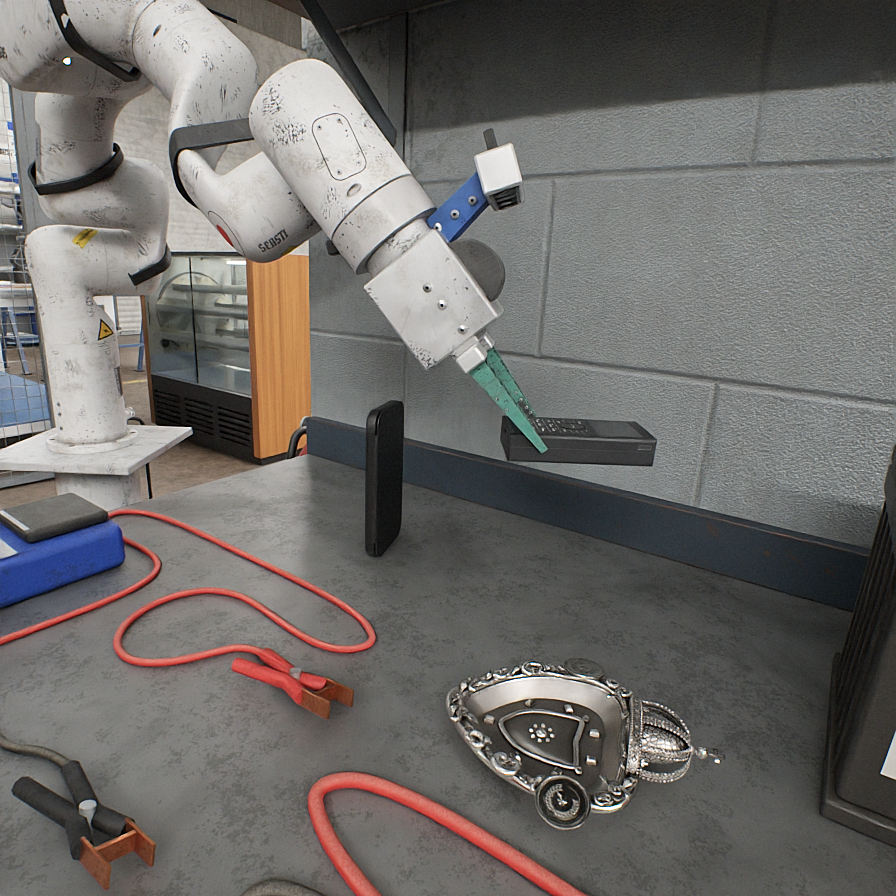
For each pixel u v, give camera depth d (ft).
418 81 2.329
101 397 2.706
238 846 0.942
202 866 0.904
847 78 1.553
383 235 1.258
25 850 0.904
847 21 1.524
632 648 1.528
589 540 2.171
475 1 2.121
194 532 2.065
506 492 2.377
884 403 1.663
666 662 1.475
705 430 1.973
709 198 1.819
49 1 1.477
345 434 2.850
